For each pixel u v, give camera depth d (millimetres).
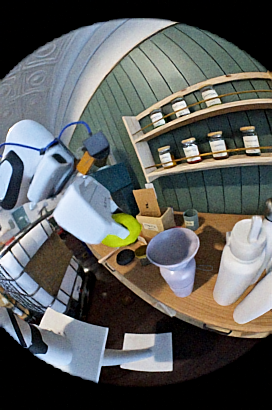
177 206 717
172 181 660
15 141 95
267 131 178
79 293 1116
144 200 541
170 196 719
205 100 244
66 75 687
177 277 195
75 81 689
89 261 1913
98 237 128
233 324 92
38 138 119
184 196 645
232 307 140
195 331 447
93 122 858
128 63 337
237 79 127
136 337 540
